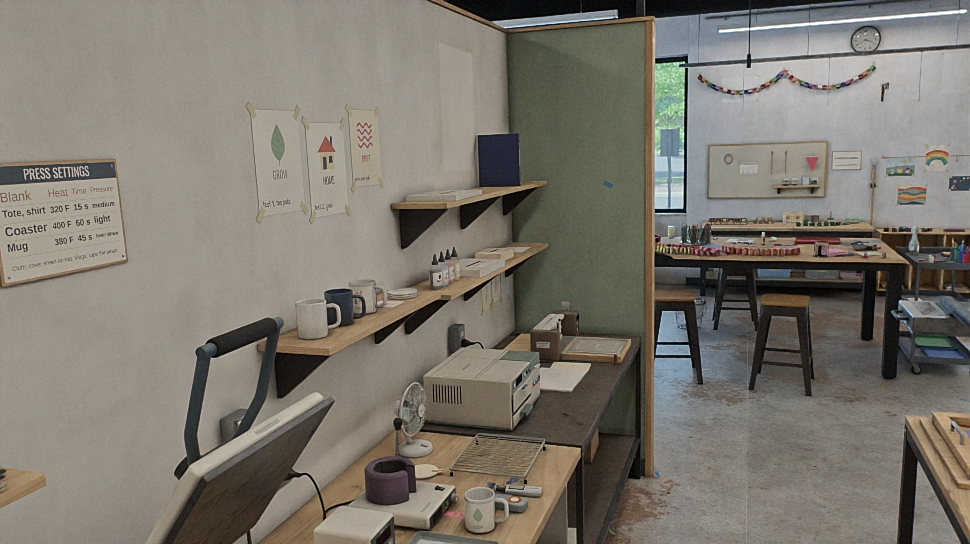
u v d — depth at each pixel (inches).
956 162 319.88
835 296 329.81
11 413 51.69
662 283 370.90
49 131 53.97
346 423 95.52
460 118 130.62
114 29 59.25
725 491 152.68
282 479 61.10
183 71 66.57
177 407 66.87
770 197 346.21
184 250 67.23
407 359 112.40
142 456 63.10
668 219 364.43
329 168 90.05
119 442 60.73
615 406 160.41
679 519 142.16
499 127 151.12
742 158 347.35
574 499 131.72
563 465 94.28
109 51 58.84
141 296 62.57
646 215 150.78
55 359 54.89
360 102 96.95
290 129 82.20
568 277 158.82
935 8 293.90
